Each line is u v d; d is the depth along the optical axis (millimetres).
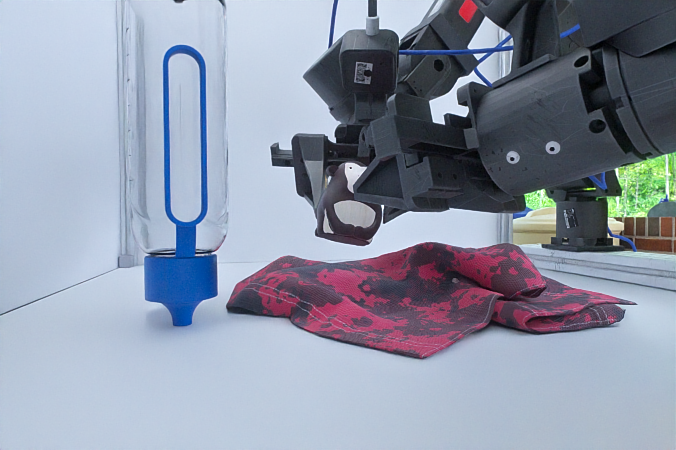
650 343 268
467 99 227
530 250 675
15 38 385
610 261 530
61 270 475
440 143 209
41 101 433
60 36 481
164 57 272
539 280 347
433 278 383
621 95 177
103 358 243
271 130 768
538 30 226
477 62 487
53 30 463
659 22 161
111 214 657
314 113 782
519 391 194
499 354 246
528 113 204
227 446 148
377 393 192
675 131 174
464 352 250
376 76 383
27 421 168
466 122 240
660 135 177
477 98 230
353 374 215
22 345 269
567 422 165
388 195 273
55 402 185
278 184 773
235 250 760
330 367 226
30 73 411
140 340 278
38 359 242
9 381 210
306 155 381
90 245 566
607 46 184
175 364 232
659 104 170
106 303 401
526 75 215
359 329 289
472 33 500
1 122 361
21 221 391
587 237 587
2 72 363
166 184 274
